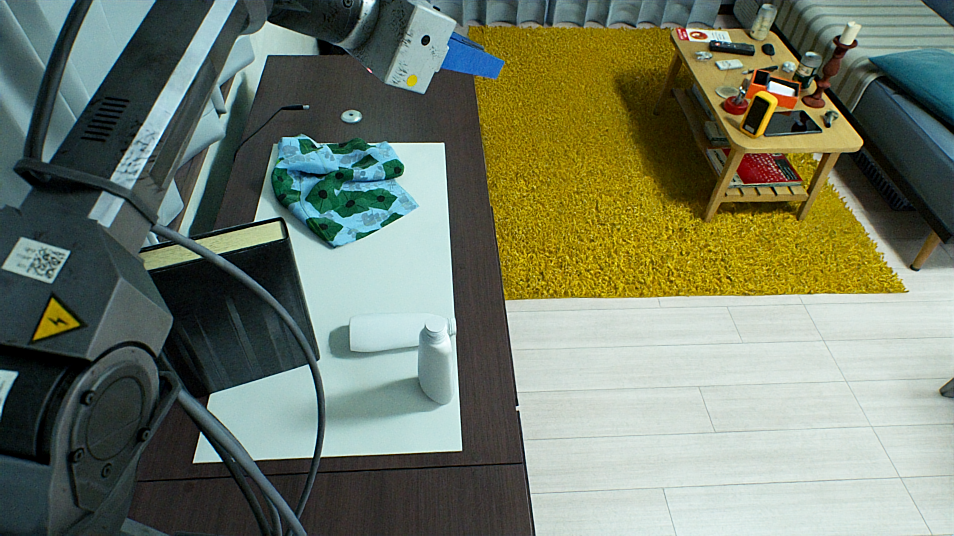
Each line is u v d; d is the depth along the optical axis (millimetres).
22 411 222
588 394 1763
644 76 2918
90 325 232
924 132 2051
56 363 232
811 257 2146
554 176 2401
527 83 2838
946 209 1964
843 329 1963
